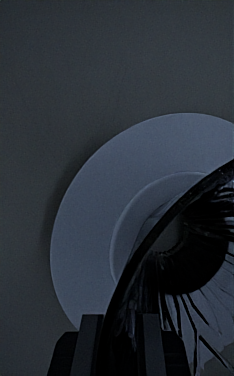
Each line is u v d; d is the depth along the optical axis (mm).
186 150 159
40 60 152
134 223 155
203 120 158
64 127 161
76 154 166
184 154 159
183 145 158
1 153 155
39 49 150
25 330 178
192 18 168
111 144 147
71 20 152
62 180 167
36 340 181
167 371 98
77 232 152
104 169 149
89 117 164
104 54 159
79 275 156
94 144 167
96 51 158
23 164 159
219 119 161
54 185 166
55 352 106
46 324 181
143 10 160
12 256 167
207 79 178
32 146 159
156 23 164
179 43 169
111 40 159
